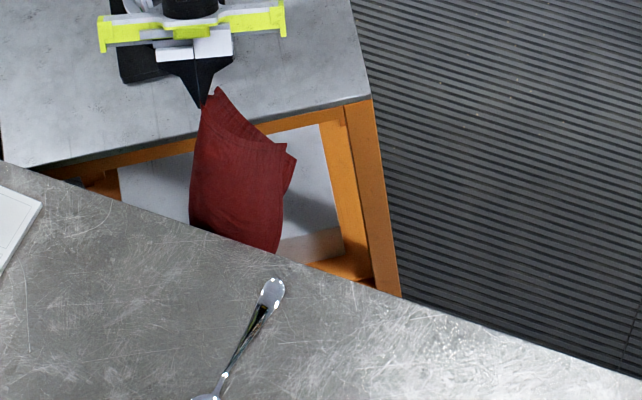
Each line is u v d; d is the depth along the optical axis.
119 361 1.747
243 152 1.809
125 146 2.017
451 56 2.978
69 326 1.771
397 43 2.996
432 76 2.956
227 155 1.776
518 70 2.953
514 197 2.820
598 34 2.987
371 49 2.992
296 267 1.794
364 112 2.075
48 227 1.835
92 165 2.039
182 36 1.656
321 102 2.036
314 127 2.547
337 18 2.100
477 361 1.727
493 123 2.901
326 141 2.647
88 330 1.767
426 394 1.711
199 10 1.655
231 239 1.818
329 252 2.519
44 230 1.833
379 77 2.960
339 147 2.640
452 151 2.873
